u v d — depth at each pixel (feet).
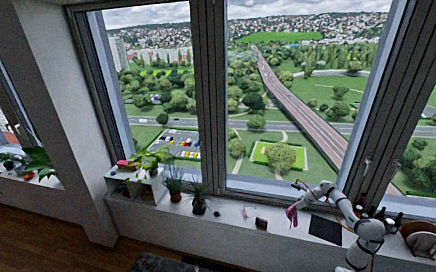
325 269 5.914
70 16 5.632
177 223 6.891
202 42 5.010
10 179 8.733
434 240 4.853
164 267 4.384
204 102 5.723
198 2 4.640
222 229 6.380
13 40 4.616
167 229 7.215
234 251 6.715
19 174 8.921
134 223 7.641
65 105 5.597
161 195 7.207
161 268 4.367
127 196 7.225
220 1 4.513
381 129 4.768
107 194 7.538
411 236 4.994
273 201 6.633
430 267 4.810
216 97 5.626
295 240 5.632
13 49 4.737
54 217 9.325
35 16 4.714
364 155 5.150
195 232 6.838
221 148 6.265
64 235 8.611
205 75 5.364
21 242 8.389
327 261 5.746
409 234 5.207
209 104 5.728
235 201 6.920
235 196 7.011
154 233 7.567
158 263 4.468
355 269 3.389
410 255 4.991
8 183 9.100
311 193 4.305
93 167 6.785
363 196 5.473
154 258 4.574
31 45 4.594
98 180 7.048
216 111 5.769
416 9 3.701
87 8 5.443
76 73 6.076
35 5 4.719
